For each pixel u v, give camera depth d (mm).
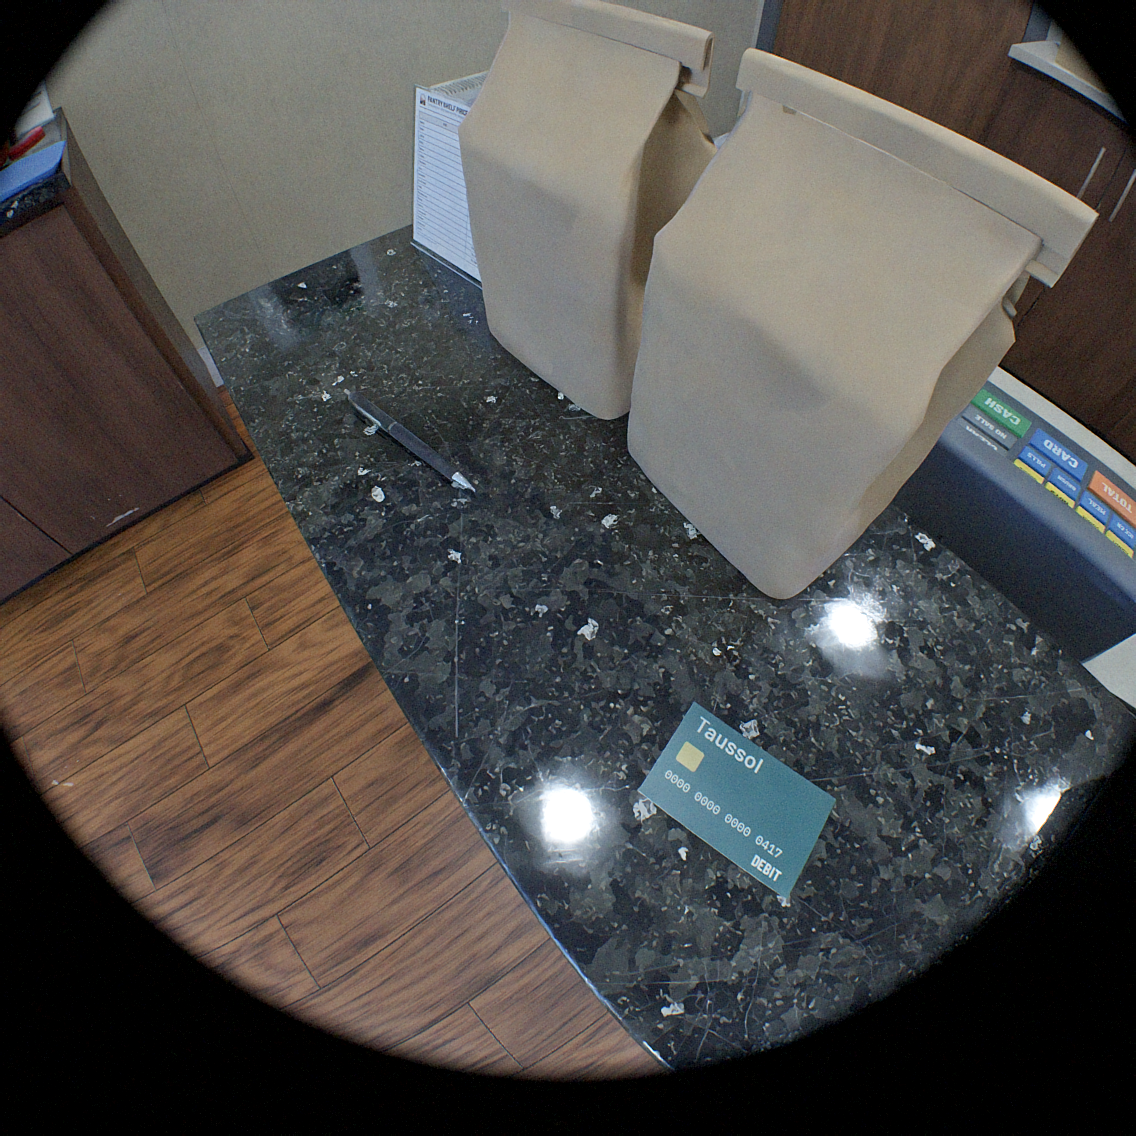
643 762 272
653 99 261
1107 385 1311
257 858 891
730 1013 203
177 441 1158
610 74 274
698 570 337
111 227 985
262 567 1248
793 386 224
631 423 362
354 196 1527
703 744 276
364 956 807
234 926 813
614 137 273
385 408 415
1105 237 1154
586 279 316
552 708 288
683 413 297
